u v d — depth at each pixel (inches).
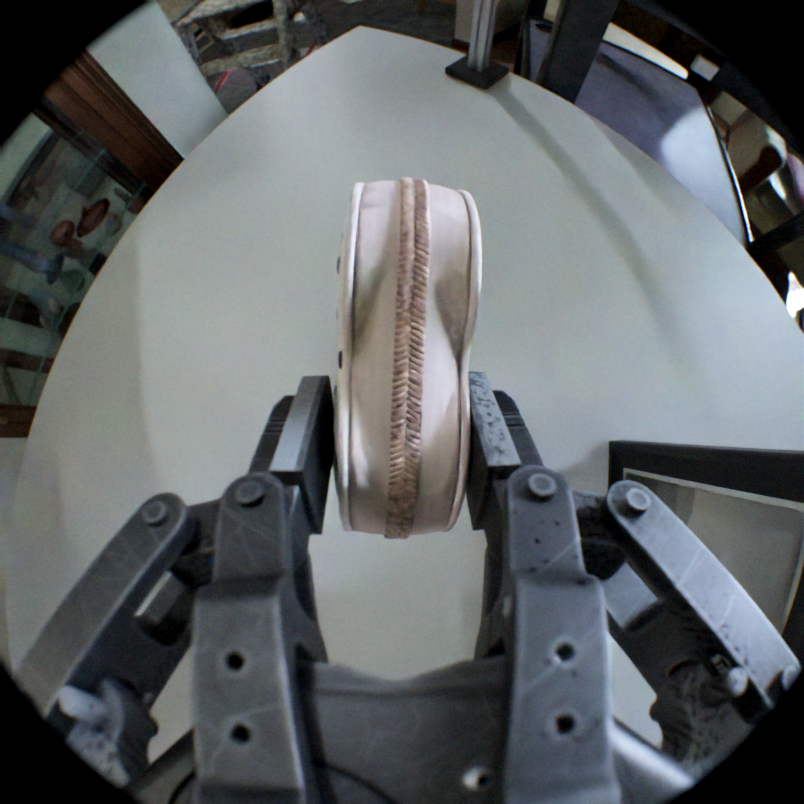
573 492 2.45
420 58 12.00
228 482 11.27
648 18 26.42
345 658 10.73
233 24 52.01
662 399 10.66
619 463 10.05
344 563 10.93
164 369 11.64
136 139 11.39
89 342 11.99
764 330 10.45
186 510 2.09
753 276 10.60
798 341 10.25
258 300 11.56
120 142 10.72
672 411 10.61
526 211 11.27
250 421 11.34
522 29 20.55
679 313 10.77
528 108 11.54
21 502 11.94
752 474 4.40
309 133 11.93
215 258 11.77
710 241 10.82
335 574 10.93
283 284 11.54
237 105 49.36
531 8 18.12
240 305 11.59
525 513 2.10
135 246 12.11
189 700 10.87
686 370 10.65
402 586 10.80
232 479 11.27
